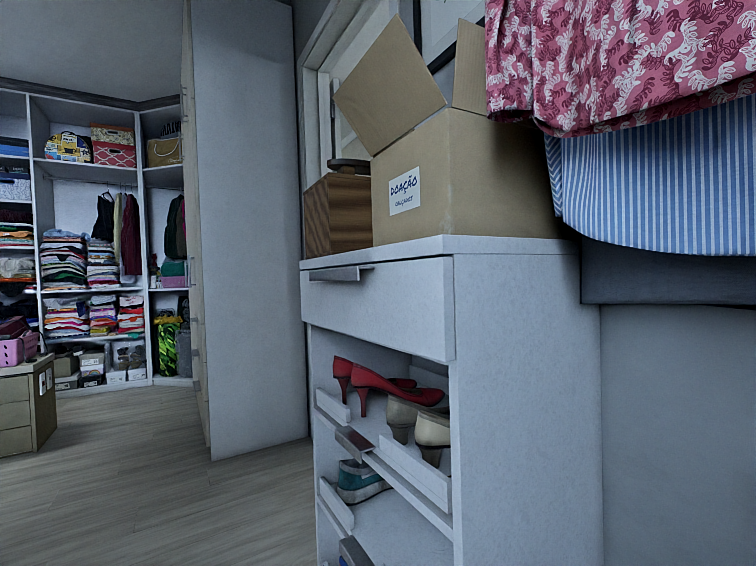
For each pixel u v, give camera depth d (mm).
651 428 576
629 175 389
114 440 2116
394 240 654
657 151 383
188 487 1603
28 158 2819
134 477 1701
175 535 1299
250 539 1267
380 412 838
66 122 3308
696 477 528
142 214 3201
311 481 1619
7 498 1564
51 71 2697
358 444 681
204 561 1174
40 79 2795
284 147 2003
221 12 1834
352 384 801
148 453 1939
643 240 389
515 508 518
